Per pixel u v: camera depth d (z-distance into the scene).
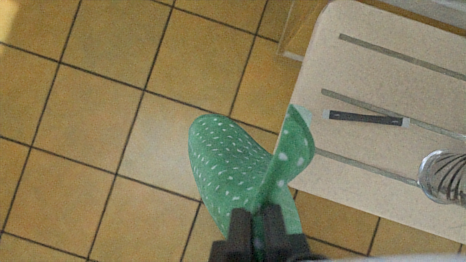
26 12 1.307
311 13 0.658
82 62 1.309
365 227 1.324
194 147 0.257
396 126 0.485
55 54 1.307
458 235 0.485
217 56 1.320
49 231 1.299
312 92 0.483
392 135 0.484
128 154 1.309
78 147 1.305
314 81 0.483
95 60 1.310
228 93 1.319
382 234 1.325
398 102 0.485
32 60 1.305
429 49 0.487
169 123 1.313
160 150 1.311
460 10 0.431
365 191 0.483
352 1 0.485
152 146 1.311
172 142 1.312
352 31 0.485
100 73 1.310
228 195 0.180
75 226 1.301
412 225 0.484
